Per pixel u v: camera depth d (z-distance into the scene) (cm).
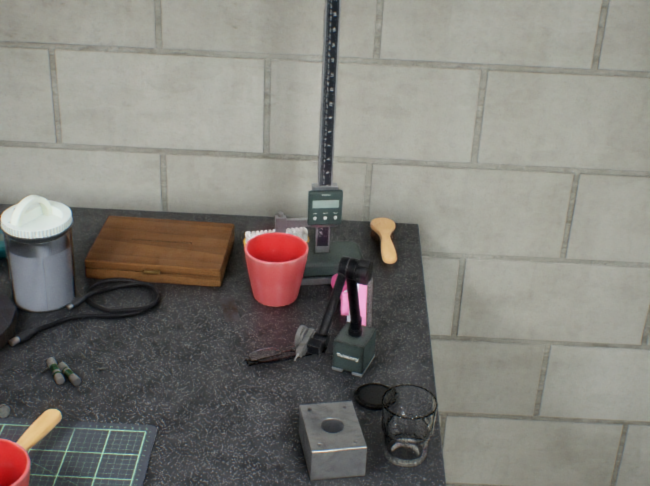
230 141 203.8
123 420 149.8
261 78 197.6
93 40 195.1
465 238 212.5
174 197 209.9
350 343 159.6
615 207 208.1
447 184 206.8
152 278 183.1
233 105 200.3
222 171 206.9
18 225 168.2
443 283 217.5
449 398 231.5
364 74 196.6
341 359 161.2
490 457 238.9
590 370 226.9
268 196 209.2
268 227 203.5
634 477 240.6
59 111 202.2
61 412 150.8
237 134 203.1
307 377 160.7
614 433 234.7
